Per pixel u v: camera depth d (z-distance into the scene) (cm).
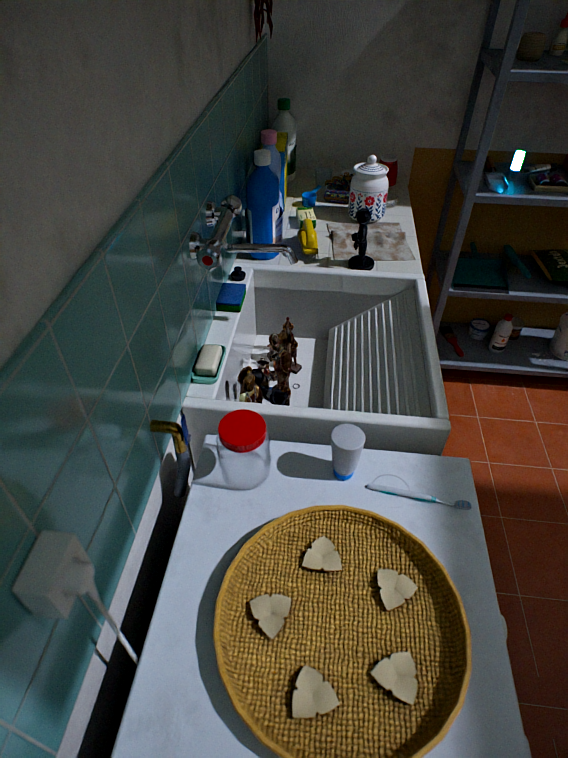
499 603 159.3
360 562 81.6
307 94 186.6
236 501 90.4
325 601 77.0
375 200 162.4
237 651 71.6
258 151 135.2
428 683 68.8
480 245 220.3
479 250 222.0
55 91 51.6
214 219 113.4
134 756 63.1
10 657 49.9
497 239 217.5
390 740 64.0
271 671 69.9
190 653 71.9
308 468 95.8
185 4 89.6
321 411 103.8
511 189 175.4
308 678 68.5
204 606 76.8
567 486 191.7
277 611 75.1
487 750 63.7
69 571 51.7
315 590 78.2
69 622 62.0
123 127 68.3
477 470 197.2
